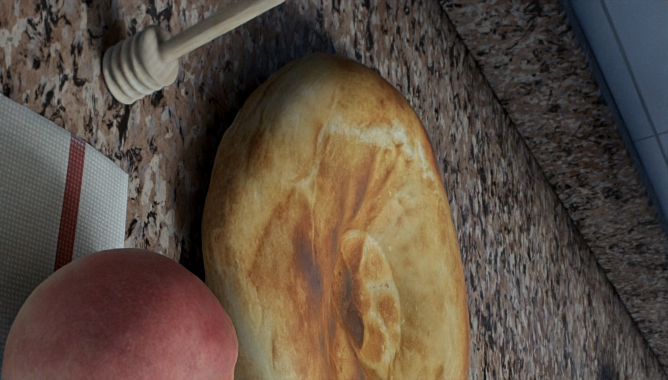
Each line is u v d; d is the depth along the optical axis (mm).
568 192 816
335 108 393
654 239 872
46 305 247
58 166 308
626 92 719
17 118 294
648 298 987
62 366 236
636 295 984
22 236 292
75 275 251
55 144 307
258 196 357
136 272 250
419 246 473
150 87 327
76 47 322
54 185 305
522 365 699
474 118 663
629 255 906
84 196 317
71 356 236
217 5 398
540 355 740
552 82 682
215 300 266
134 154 342
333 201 383
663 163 800
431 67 602
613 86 715
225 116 395
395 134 434
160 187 353
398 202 462
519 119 728
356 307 453
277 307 352
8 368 250
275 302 351
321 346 376
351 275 453
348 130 397
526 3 612
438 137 600
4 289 284
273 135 368
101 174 325
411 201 466
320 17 478
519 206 732
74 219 312
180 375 245
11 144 291
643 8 636
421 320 474
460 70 648
